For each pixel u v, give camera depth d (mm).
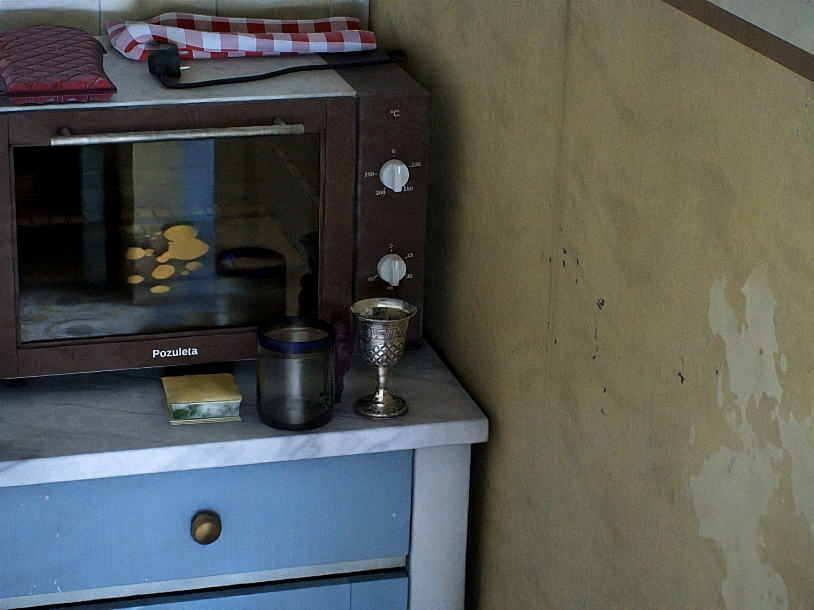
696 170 1758
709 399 1765
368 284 2421
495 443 2353
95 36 2572
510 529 2322
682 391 1820
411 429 2309
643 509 1929
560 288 2107
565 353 2106
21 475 2196
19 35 2445
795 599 1631
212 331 2389
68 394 2363
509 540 2328
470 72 2346
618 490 1988
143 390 2381
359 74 2427
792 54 1570
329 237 2385
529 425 2232
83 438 2250
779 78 1594
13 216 2275
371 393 2392
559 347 2122
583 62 1999
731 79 1678
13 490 2228
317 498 2335
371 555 2380
